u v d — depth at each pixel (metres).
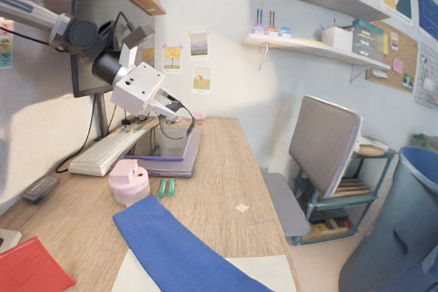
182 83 0.907
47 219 0.235
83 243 0.214
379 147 0.721
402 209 0.398
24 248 0.099
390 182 1.197
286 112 0.967
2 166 0.219
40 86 0.324
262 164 1.098
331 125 0.552
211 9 0.754
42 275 0.111
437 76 0.781
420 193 0.329
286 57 0.847
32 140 0.315
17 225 0.195
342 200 0.861
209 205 0.332
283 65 0.865
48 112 0.368
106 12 0.346
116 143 0.518
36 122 0.326
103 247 0.217
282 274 0.196
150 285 0.176
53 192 0.308
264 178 0.900
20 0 0.102
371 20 0.665
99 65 0.259
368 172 1.141
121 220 0.271
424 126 0.973
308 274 0.781
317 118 0.654
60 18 0.167
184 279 0.188
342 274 0.687
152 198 0.326
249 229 0.278
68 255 0.185
